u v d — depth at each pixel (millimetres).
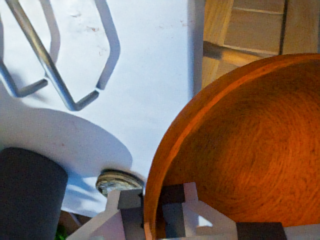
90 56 212
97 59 213
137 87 224
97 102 252
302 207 193
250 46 790
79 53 213
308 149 189
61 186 369
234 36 811
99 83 232
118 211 142
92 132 291
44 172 354
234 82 123
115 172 337
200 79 236
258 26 823
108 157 323
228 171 190
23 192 333
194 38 182
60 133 310
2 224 311
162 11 170
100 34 194
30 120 305
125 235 148
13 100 284
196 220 135
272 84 166
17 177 339
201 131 174
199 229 123
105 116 265
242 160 190
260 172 196
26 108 289
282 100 176
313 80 160
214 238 107
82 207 477
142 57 200
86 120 278
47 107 278
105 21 185
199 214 132
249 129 185
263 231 105
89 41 201
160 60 198
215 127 179
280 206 196
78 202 464
